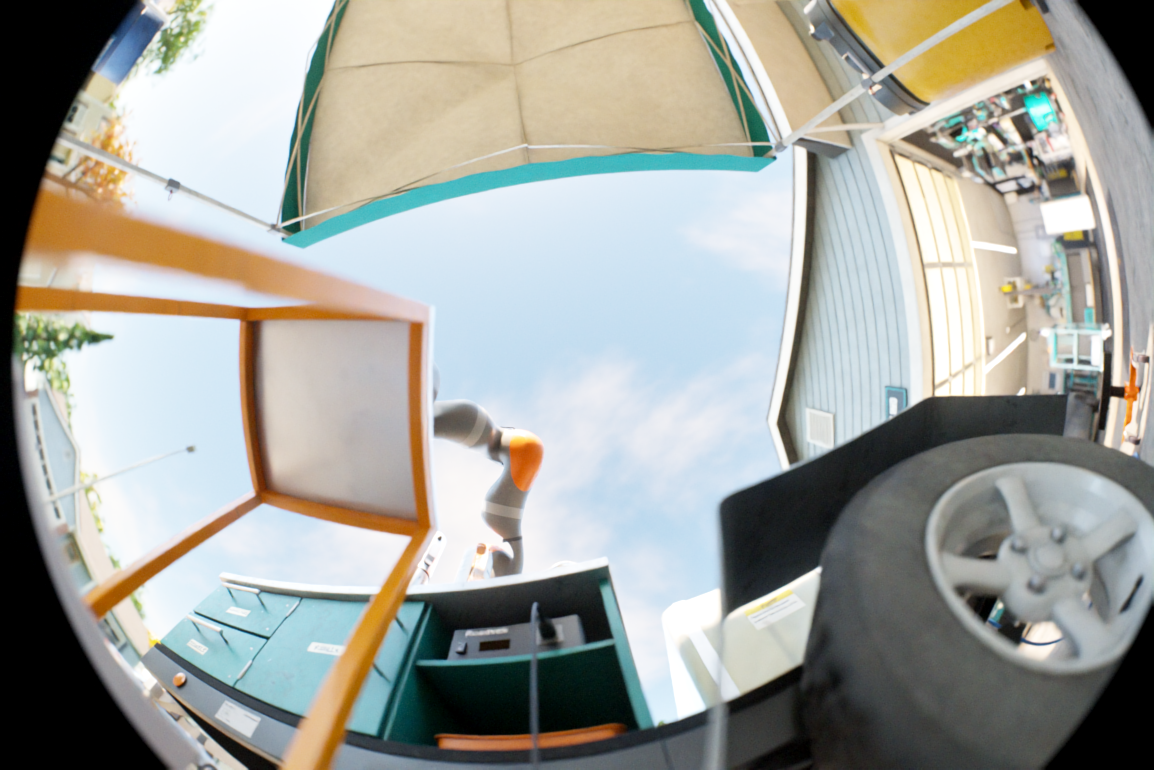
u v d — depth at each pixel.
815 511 0.431
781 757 0.173
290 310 0.381
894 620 0.152
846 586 0.217
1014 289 3.427
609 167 1.702
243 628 0.292
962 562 0.173
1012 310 3.770
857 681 0.124
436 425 0.818
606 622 0.606
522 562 0.915
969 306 2.823
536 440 1.025
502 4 1.745
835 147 2.538
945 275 2.648
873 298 2.899
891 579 0.193
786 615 0.578
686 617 0.664
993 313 3.445
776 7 2.266
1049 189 1.825
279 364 0.401
